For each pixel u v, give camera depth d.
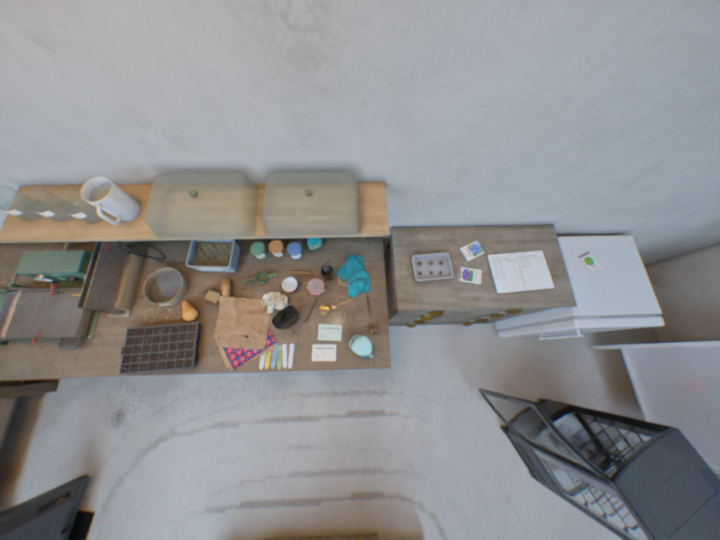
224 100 0.724
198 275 1.458
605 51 0.632
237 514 1.818
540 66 0.661
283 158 0.941
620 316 1.462
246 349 1.339
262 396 2.047
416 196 1.193
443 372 2.128
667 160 1.009
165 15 0.542
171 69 0.643
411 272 1.383
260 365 1.320
